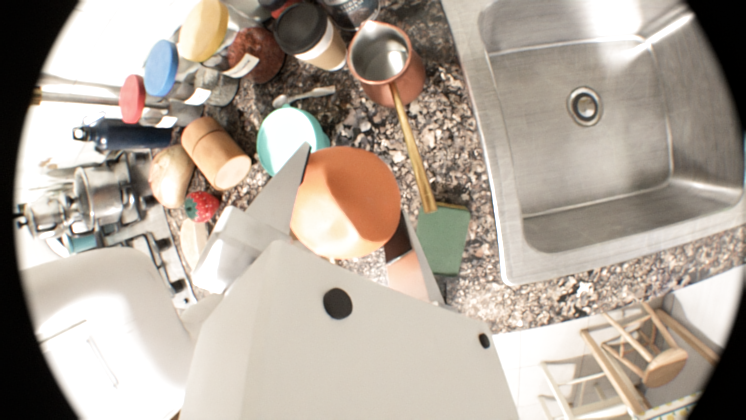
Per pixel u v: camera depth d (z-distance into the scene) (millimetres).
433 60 289
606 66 347
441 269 312
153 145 400
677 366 631
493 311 339
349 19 273
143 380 133
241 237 54
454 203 322
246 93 365
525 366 1289
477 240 324
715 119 217
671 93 297
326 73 326
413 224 342
